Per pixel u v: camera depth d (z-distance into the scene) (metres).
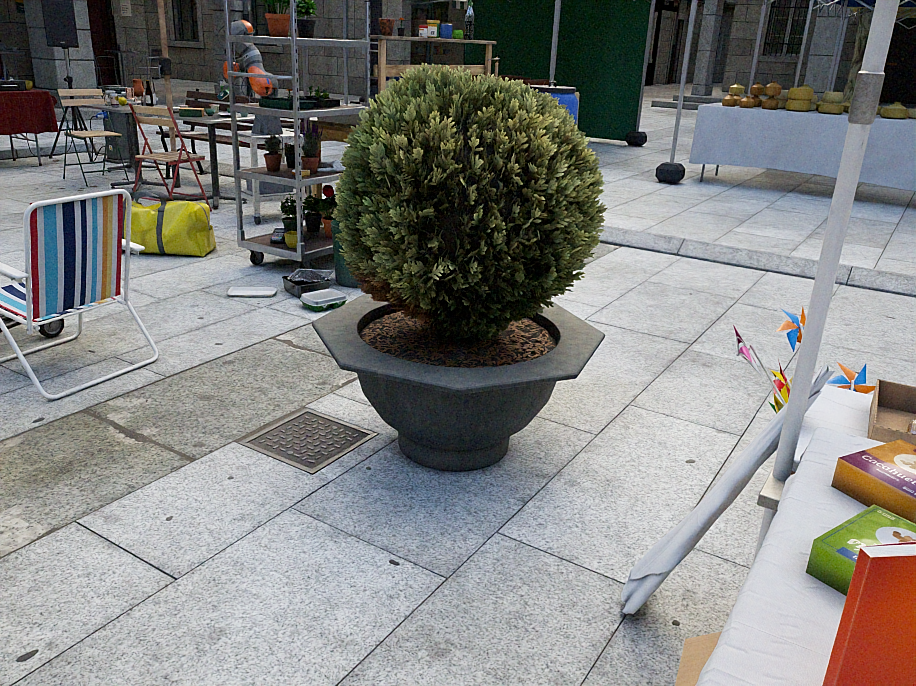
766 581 0.971
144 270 4.726
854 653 0.717
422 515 2.404
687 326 4.175
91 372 3.301
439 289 2.335
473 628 1.950
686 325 4.190
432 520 2.381
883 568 0.683
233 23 5.720
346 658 1.838
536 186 2.198
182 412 2.989
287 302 4.274
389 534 2.305
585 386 3.378
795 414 1.420
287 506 2.420
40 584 2.038
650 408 3.196
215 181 6.570
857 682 0.732
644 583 1.907
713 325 4.210
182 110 6.209
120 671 1.773
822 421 1.676
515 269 2.287
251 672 1.786
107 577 2.074
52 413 2.938
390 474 2.624
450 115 2.243
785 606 0.929
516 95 2.264
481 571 2.162
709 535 2.370
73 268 3.070
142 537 2.242
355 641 1.891
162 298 4.247
